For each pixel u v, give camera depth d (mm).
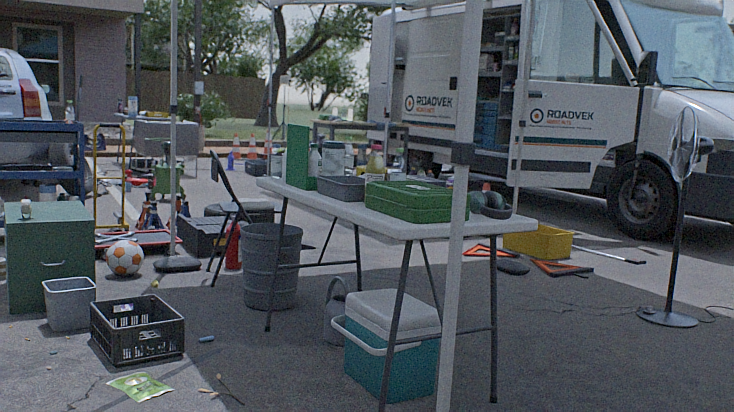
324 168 2981
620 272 4765
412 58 9107
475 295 3981
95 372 2610
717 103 5658
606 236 6149
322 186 2649
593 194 6929
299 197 2696
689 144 3459
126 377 2561
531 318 3598
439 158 8743
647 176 5930
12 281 3181
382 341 2458
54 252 3254
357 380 2650
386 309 2526
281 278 3448
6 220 3184
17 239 3160
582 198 8811
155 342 2742
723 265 5181
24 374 2554
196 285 3868
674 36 7727
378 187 2301
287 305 3512
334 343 3042
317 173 2785
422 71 8891
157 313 3076
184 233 4824
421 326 2484
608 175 6556
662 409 2557
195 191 7535
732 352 3232
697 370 2975
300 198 2688
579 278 4527
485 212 2308
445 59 8452
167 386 2498
